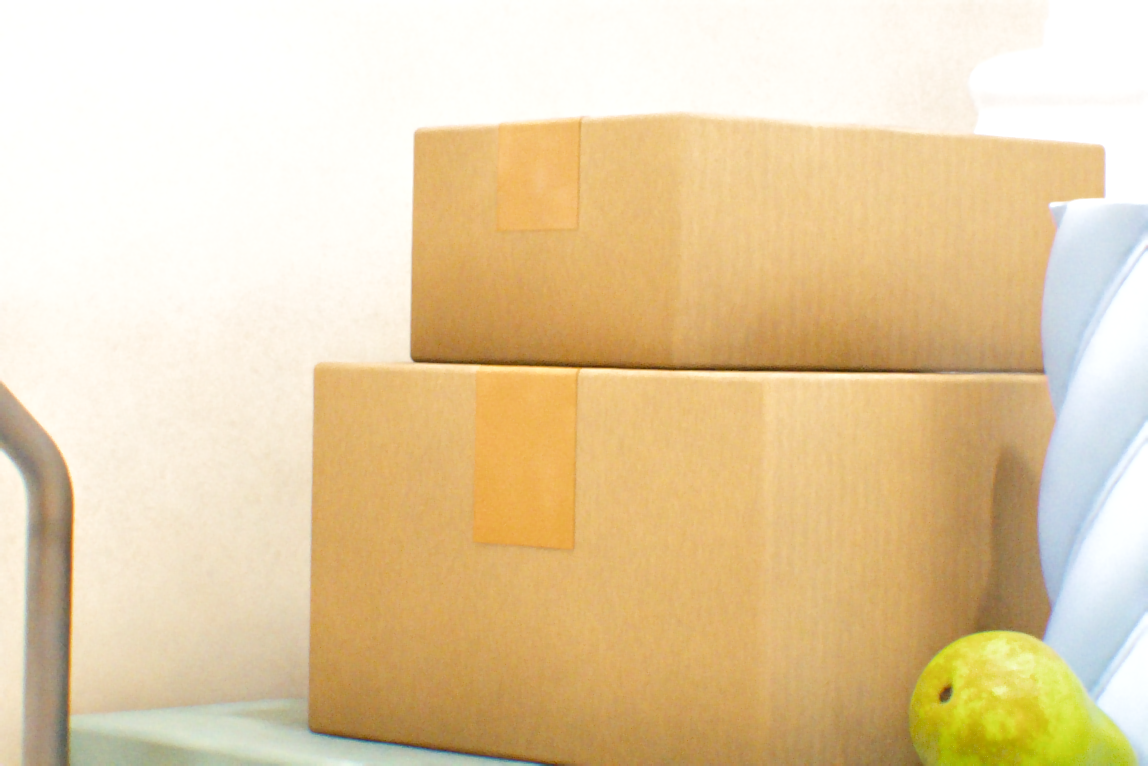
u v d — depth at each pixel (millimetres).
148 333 1351
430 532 1212
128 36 1340
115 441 1340
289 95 1400
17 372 1305
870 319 1211
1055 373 1161
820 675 1134
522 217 1221
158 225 1353
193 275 1366
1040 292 1267
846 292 1203
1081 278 1139
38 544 1183
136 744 1260
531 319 1217
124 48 1339
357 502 1237
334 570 1245
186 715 1305
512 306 1225
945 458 1187
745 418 1116
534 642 1179
